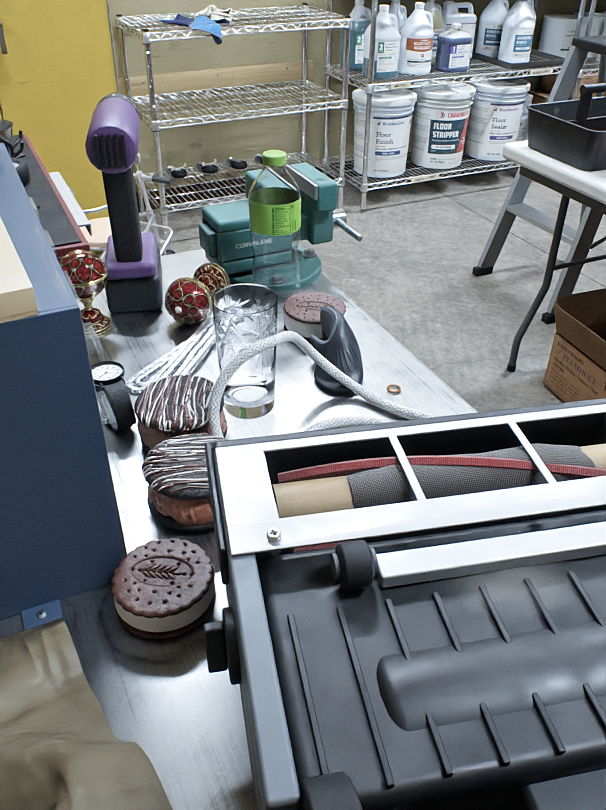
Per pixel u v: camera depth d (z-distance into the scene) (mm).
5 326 439
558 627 426
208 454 530
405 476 513
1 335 441
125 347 895
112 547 575
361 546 437
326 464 534
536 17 3962
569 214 3628
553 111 2055
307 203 1019
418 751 365
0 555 532
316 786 331
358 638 420
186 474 626
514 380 2420
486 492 493
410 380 841
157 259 985
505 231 2965
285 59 3505
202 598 550
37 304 456
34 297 438
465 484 513
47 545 546
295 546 453
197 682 524
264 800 332
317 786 331
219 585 597
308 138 3783
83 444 510
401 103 3372
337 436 541
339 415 785
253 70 3450
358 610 436
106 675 528
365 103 3392
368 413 789
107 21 2669
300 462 553
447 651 410
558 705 385
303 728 375
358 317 959
